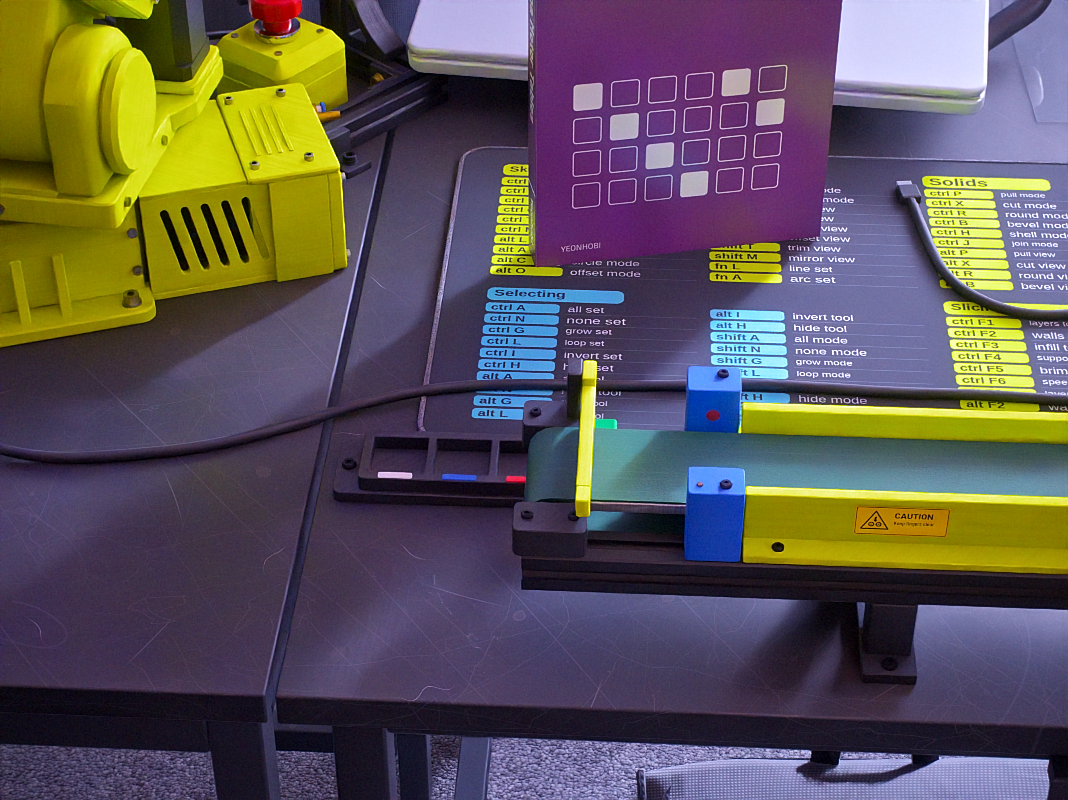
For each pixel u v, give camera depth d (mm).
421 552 1002
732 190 1179
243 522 1019
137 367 1118
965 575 907
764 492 905
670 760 1907
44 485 1041
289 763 1905
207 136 1176
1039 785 1323
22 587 982
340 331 1144
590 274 1180
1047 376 1104
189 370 1116
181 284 1166
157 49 1163
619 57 1115
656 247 1192
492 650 949
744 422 955
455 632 958
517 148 1287
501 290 1167
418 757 1775
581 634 957
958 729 916
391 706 927
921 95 1270
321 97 1312
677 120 1145
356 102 1300
